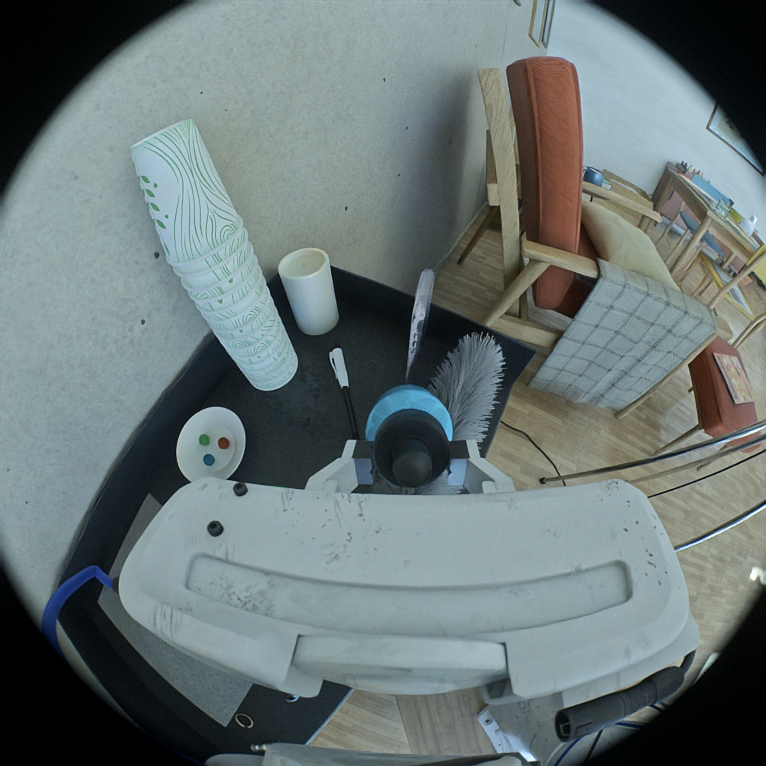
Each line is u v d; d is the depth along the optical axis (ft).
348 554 0.263
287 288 1.181
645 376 2.209
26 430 0.452
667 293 1.513
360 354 1.385
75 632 0.452
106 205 0.502
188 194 0.507
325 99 0.981
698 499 2.381
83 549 0.677
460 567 0.241
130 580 0.174
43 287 0.417
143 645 0.625
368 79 1.086
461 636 0.177
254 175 0.959
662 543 0.201
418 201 2.534
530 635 0.165
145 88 0.363
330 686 0.675
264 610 0.205
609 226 2.067
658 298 1.512
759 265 1.629
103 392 0.754
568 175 1.292
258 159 0.924
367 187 1.719
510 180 1.475
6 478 0.364
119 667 0.493
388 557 0.259
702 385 2.123
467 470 0.439
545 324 3.782
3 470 0.354
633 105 4.239
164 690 0.528
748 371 3.502
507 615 0.193
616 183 5.939
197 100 0.538
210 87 0.538
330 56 0.803
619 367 2.268
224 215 0.629
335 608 0.214
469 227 4.916
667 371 2.004
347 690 0.669
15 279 0.315
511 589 0.217
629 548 0.213
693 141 3.685
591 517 0.265
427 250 3.474
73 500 0.671
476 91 2.267
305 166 1.171
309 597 0.223
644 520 0.237
